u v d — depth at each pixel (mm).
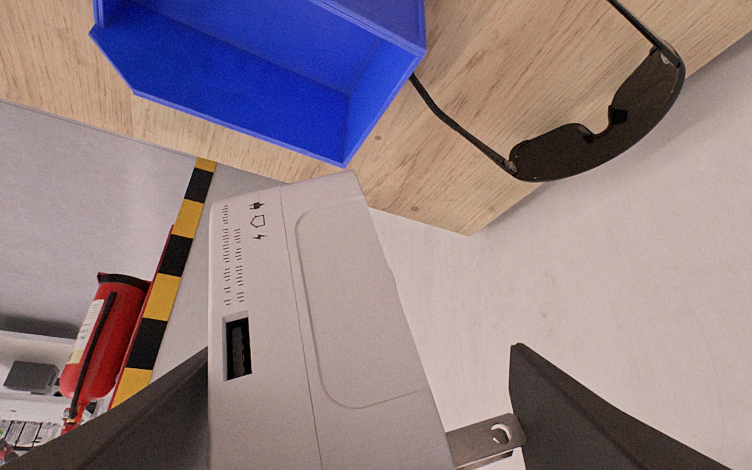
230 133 356
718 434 252
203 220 1353
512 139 355
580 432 61
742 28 263
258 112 261
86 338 1214
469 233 494
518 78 300
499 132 348
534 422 76
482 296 497
